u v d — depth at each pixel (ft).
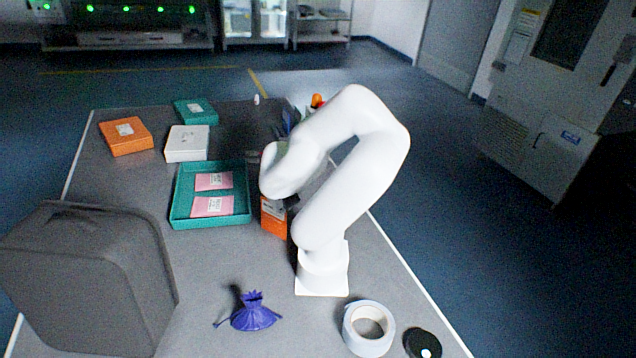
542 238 7.634
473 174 9.572
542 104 7.661
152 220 2.012
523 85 8.024
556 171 7.860
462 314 5.885
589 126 6.823
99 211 1.940
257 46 18.206
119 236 1.811
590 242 7.655
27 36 14.620
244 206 3.518
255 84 13.759
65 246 1.722
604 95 6.498
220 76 14.172
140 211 1.987
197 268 2.856
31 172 8.074
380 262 3.071
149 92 12.308
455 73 14.938
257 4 16.207
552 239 7.634
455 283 6.415
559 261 7.099
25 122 9.913
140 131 4.285
